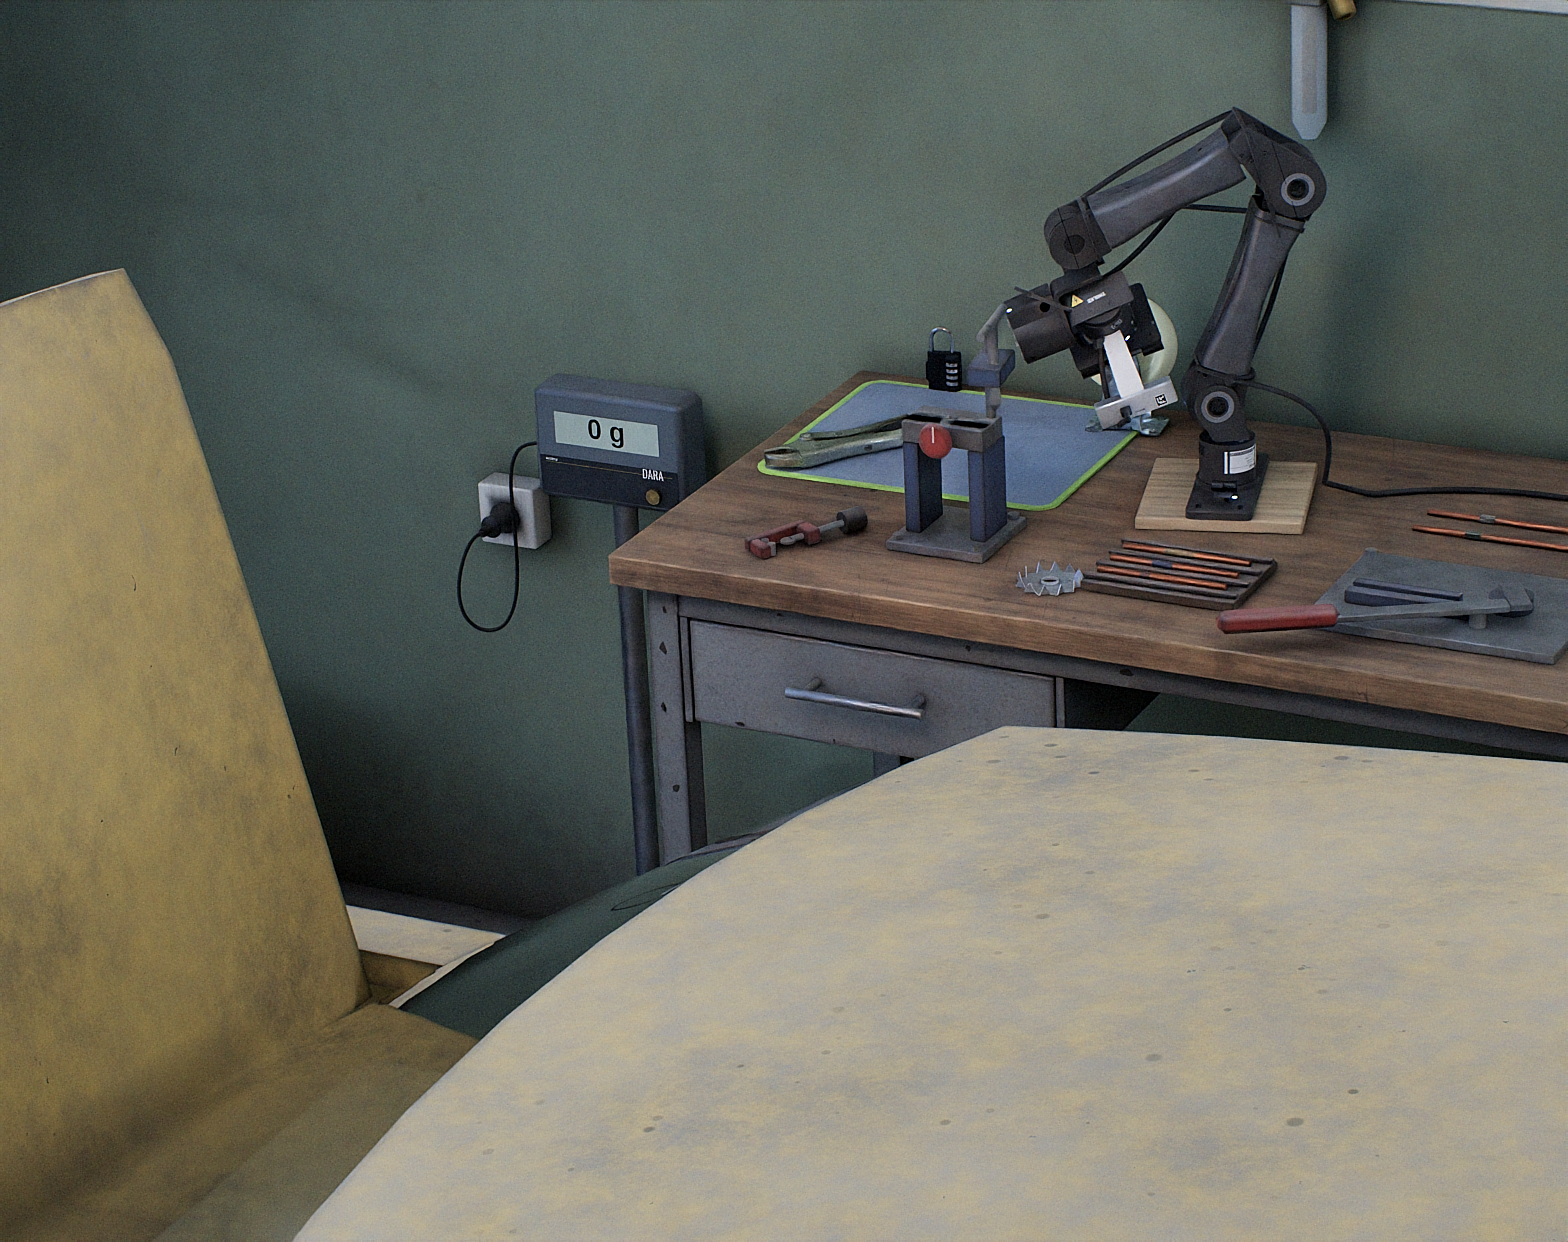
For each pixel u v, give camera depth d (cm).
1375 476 506.4
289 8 572.1
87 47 590.0
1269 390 491.0
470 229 571.3
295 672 612.7
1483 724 454.9
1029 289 535.5
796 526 496.7
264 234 587.4
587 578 582.9
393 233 577.4
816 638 491.2
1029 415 529.6
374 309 583.4
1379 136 506.5
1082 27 519.3
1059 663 476.6
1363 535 490.1
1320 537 490.2
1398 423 518.7
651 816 577.4
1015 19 523.1
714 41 543.7
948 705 485.3
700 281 557.5
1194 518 492.9
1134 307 498.9
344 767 614.8
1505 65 496.1
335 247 582.7
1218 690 468.4
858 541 496.0
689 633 498.8
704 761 584.8
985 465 487.3
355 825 617.7
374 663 605.4
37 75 595.8
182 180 590.6
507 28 557.4
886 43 532.5
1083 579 479.4
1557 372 506.7
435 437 586.3
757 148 546.4
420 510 592.0
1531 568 479.0
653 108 551.5
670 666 501.3
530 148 562.4
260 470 602.5
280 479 601.4
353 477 595.3
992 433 487.8
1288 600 474.2
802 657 492.2
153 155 591.4
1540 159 498.2
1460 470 506.8
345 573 602.0
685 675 500.8
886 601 480.6
